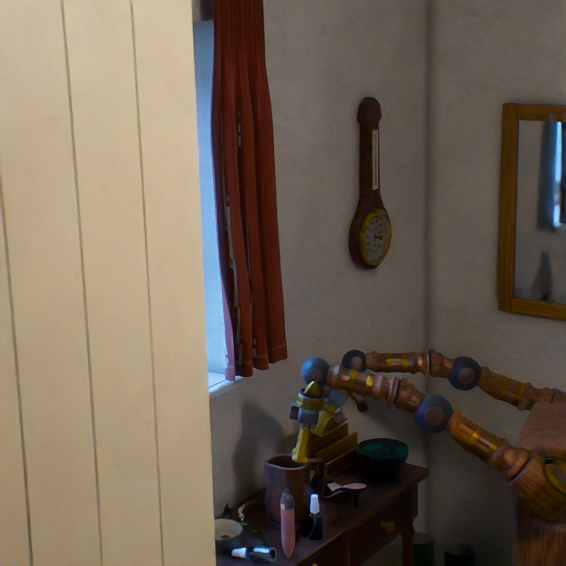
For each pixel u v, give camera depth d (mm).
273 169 3224
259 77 3150
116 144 1548
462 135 4015
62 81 1459
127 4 1533
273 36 3309
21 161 1423
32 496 1508
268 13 3278
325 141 3583
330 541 3167
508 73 3876
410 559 3632
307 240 3573
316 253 3621
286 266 3501
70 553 1578
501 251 3995
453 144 4041
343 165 3681
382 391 2948
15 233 1429
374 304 3941
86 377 1558
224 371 3367
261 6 3135
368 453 3601
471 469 4288
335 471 3538
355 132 3712
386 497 3399
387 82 3828
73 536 1578
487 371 3342
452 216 4103
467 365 3330
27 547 1513
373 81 3759
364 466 3517
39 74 1429
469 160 4021
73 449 1556
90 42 1489
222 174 3101
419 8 3929
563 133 3800
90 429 1577
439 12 3966
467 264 4112
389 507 3464
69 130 1478
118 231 1571
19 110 1411
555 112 3785
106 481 1615
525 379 4086
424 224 4148
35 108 1430
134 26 1549
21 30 1399
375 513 3345
